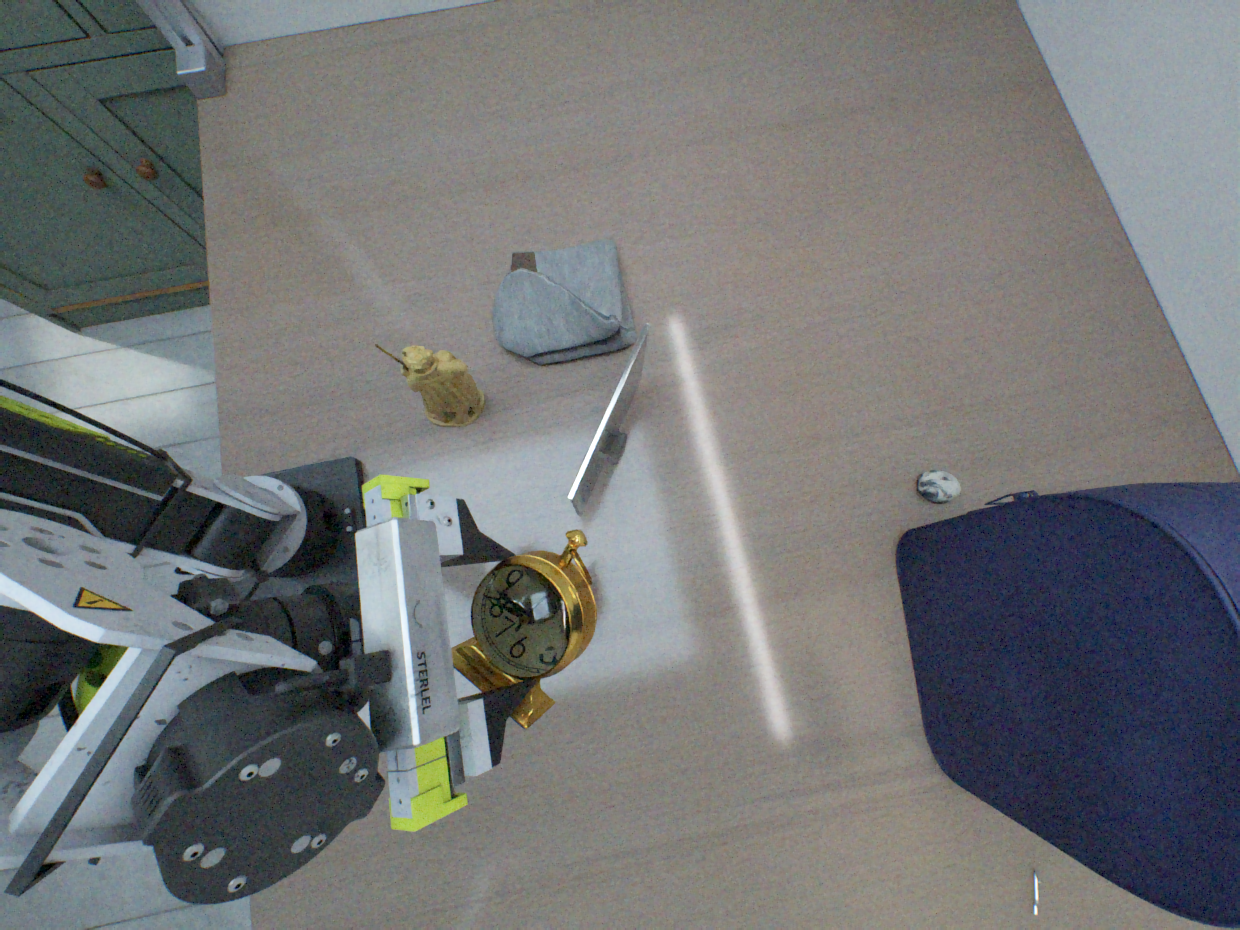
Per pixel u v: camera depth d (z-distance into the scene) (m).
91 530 0.336
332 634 0.234
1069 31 0.649
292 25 0.682
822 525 0.561
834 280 0.621
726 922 0.485
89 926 1.140
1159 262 0.605
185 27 0.627
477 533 0.336
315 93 0.674
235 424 0.583
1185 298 0.588
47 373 1.402
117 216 1.109
